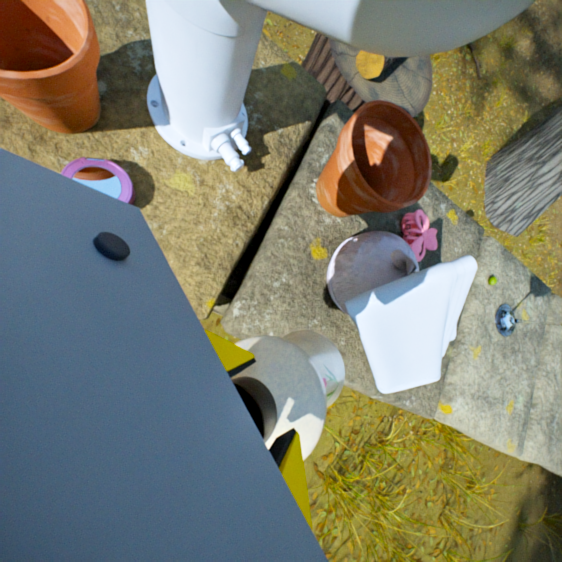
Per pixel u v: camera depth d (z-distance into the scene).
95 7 0.291
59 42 0.243
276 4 0.102
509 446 0.540
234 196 0.341
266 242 0.366
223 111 0.269
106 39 0.293
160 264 0.057
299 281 0.370
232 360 0.087
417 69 0.906
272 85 0.374
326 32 0.107
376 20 0.093
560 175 1.440
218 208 0.332
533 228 1.996
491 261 0.558
